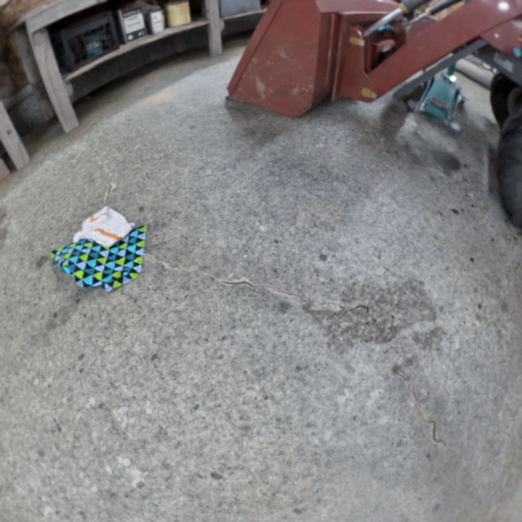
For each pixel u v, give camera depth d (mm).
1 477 401
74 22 1100
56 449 495
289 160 1016
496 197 920
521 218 755
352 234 822
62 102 1148
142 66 1788
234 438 538
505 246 777
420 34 714
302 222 852
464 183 959
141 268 783
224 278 757
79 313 708
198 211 890
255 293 730
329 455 505
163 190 953
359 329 663
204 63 1686
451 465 436
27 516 346
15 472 427
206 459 512
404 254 777
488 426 467
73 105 1509
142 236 839
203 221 867
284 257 786
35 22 696
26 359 625
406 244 796
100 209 922
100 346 657
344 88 1129
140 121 1248
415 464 461
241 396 591
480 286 700
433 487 413
